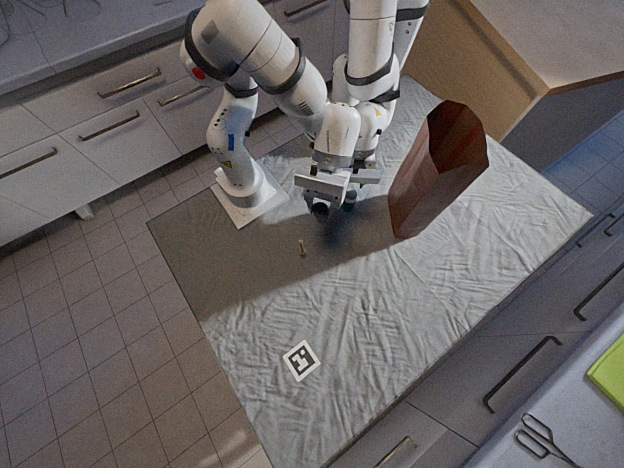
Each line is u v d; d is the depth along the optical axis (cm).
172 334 148.2
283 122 209.3
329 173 49.2
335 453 59.0
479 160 50.0
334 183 45.5
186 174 191.0
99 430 131.3
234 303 72.2
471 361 107.6
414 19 54.3
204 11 35.7
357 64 49.8
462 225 80.3
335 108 46.4
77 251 168.8
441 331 68.6
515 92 107.2
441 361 140.7
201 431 130.3
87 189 157.2
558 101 102.5
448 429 78.5
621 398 57.3
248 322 70.2
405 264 75.8
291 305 71.7
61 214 159.8
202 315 71.1
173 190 185.8
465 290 72.6
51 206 152.6
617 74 96.2
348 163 51.4
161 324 150.4
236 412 133.1
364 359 66.3
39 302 156.5
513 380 78.1
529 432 56.0
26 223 151.8
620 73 96.2
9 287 160.3
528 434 55.5
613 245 114.8
